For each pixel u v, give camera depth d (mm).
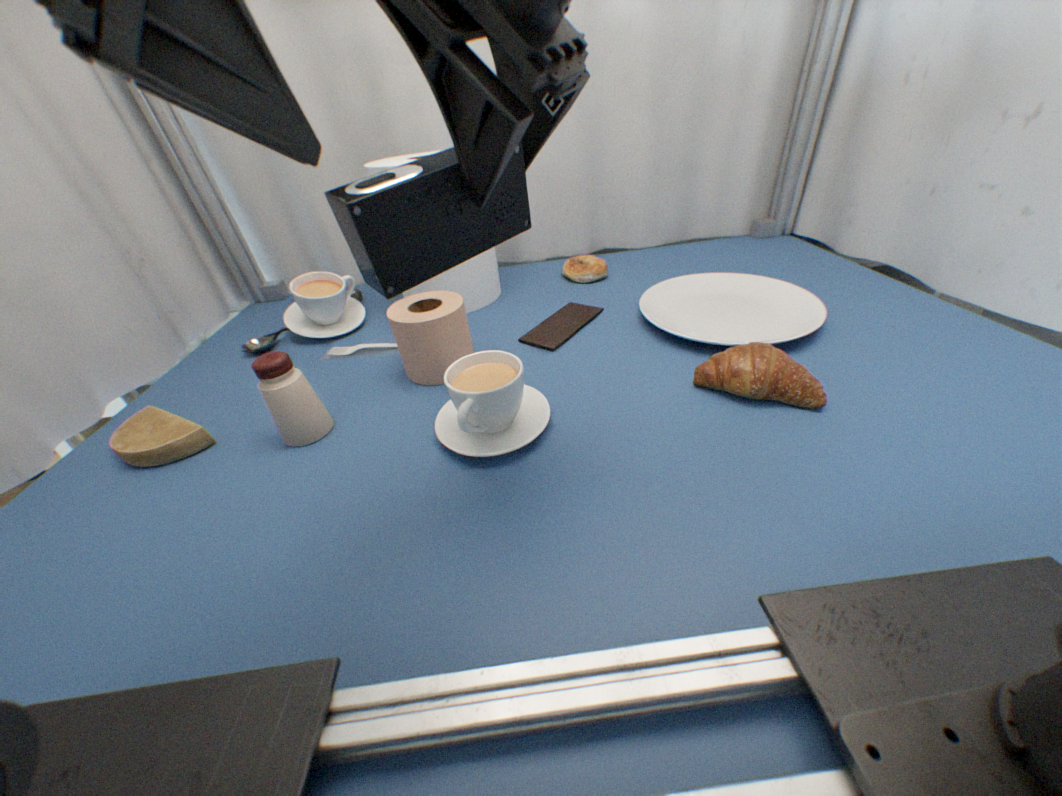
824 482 380
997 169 562
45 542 414
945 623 245
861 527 340
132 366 653
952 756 192
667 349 597
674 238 994
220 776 220
